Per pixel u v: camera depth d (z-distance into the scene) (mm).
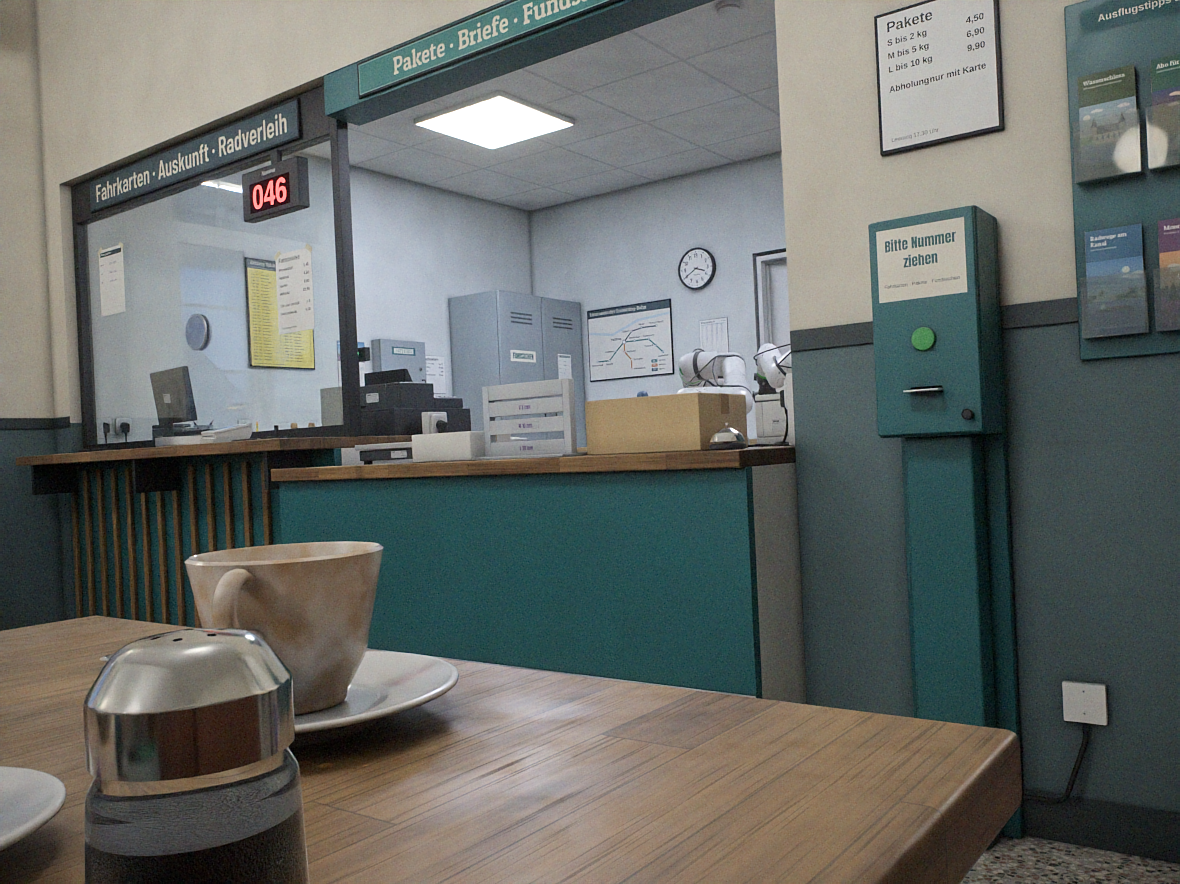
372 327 6178
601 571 2423
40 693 512
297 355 5699
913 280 2023
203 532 3855
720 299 6509
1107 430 1979
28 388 4515
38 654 623
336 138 3431
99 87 4276
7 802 308
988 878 1897
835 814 297
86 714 175
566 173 6487
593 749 372
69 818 324
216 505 3797
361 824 306
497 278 7144
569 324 7056
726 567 2215
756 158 6324
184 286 5158
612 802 315
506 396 2626
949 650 2057
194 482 3866
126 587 4213
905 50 2184
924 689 2091
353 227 6085
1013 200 2072
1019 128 2061
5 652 636
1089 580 2006
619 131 5678
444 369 6669
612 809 309
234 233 5409
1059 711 2047
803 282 2358
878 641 2273
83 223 4554
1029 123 2049
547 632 2531
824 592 2349
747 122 5624
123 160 4213
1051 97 2023
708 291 6561
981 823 327
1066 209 2012
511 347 6540
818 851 271
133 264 4939
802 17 2340
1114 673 1984
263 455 3278
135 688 172
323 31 3379
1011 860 1972
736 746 368
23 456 4487
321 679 407
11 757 397
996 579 2083
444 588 2748
